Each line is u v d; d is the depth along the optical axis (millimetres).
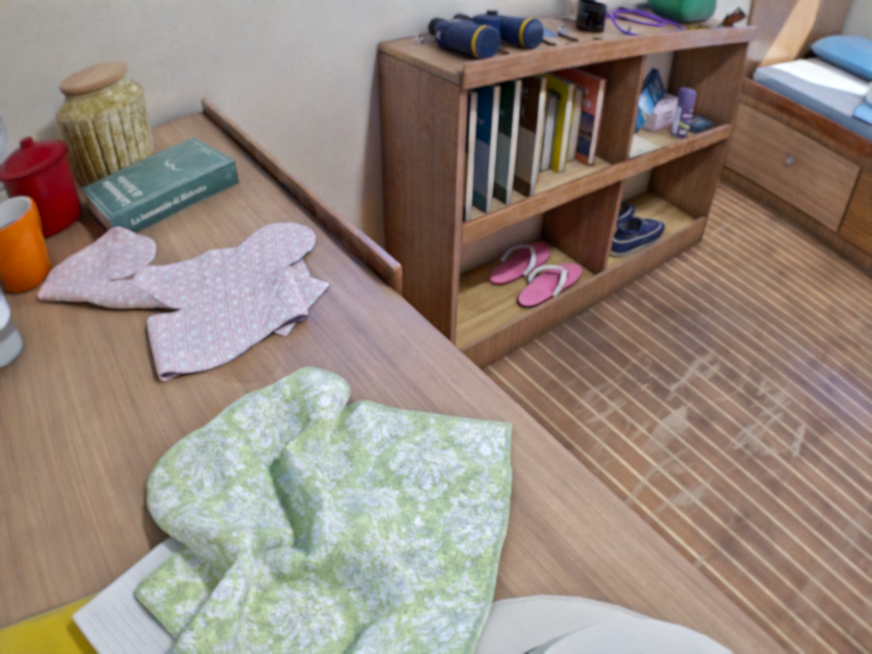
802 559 1127
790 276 1916
